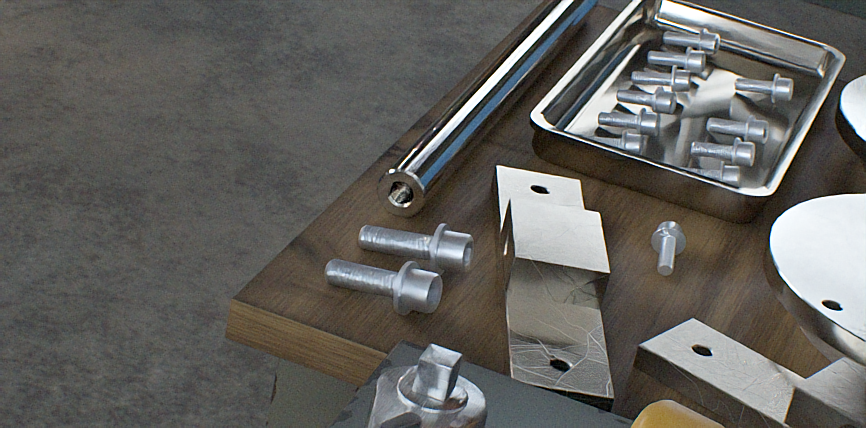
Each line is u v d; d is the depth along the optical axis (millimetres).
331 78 2837
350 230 1026
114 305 2189
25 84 2627
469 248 1003
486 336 959
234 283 2282
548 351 933
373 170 1092
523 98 1219
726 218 1117
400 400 770
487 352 946
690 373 941
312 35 2960
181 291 2243
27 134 2504
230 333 951
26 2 2861
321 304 955
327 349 937
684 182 1117
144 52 2789
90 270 2245
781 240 1038
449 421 764
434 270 994
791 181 1189
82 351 2097
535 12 1351
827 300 990
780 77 1325
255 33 2925
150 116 2616
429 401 770
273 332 943
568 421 826
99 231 2326
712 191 1113
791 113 1274
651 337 990
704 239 1098
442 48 3014
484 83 1161
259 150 2592
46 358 2072
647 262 1060
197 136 2592
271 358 2157
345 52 2928
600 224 1013
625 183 1129
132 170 2474
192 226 2380
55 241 2286
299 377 973
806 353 1007
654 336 991
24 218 2318
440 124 1100
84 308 2172
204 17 2940
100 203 2385
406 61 2943
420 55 2973
